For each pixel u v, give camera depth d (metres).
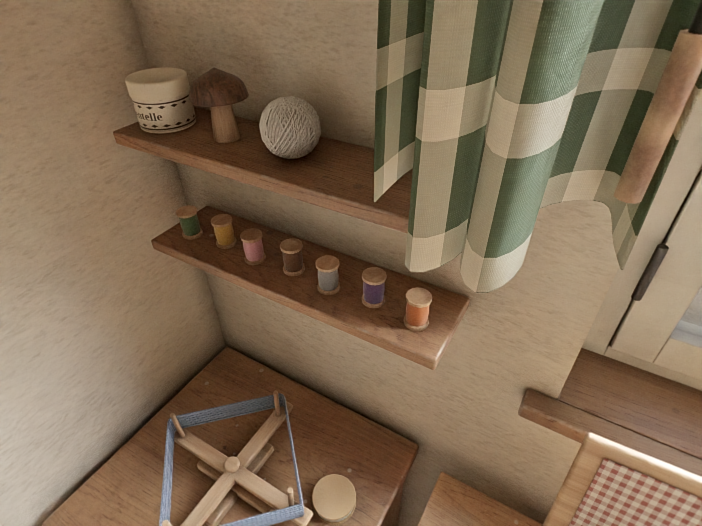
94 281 0.672
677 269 0.515
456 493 0.724
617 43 0.293
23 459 0.662
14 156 0.528
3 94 0.499
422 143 0.241
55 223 0.594
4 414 0.615
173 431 0.756
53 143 0.561
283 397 0.775
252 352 0.963
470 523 0.688
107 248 0.674
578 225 0.445
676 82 0.226
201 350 0.945
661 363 0.590
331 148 0.517
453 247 0.298
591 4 0.194
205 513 0.663
